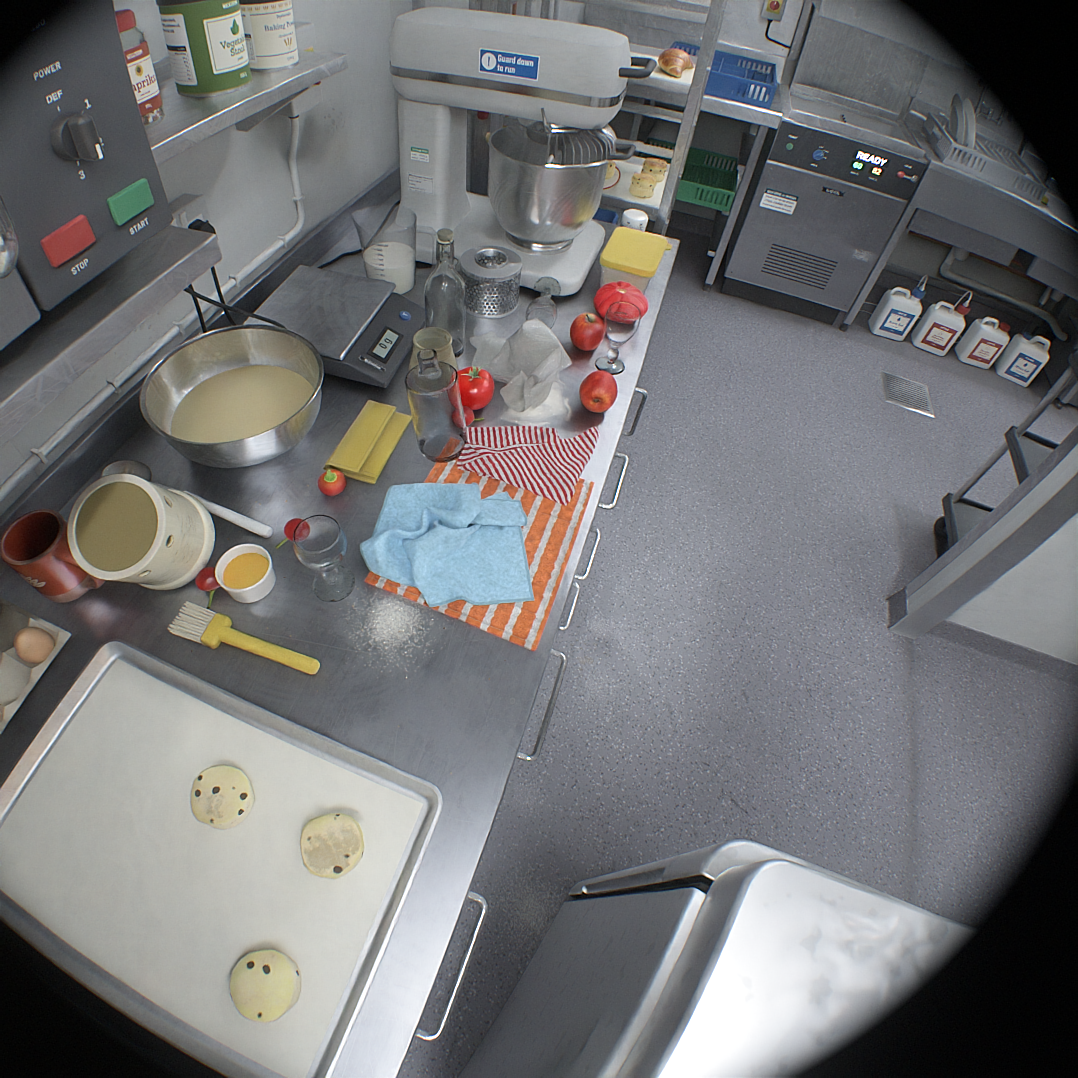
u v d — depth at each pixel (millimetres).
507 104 974
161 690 646
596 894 1055
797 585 1827
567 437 935
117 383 849
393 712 651
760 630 1722
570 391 1005
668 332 2644
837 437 2271
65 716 614
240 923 509
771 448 2209
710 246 2792
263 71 746
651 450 2168
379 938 507
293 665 663
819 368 2549
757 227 2527
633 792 1424
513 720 652
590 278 1238
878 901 478
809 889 488
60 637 643
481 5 1569
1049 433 2400
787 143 2216
